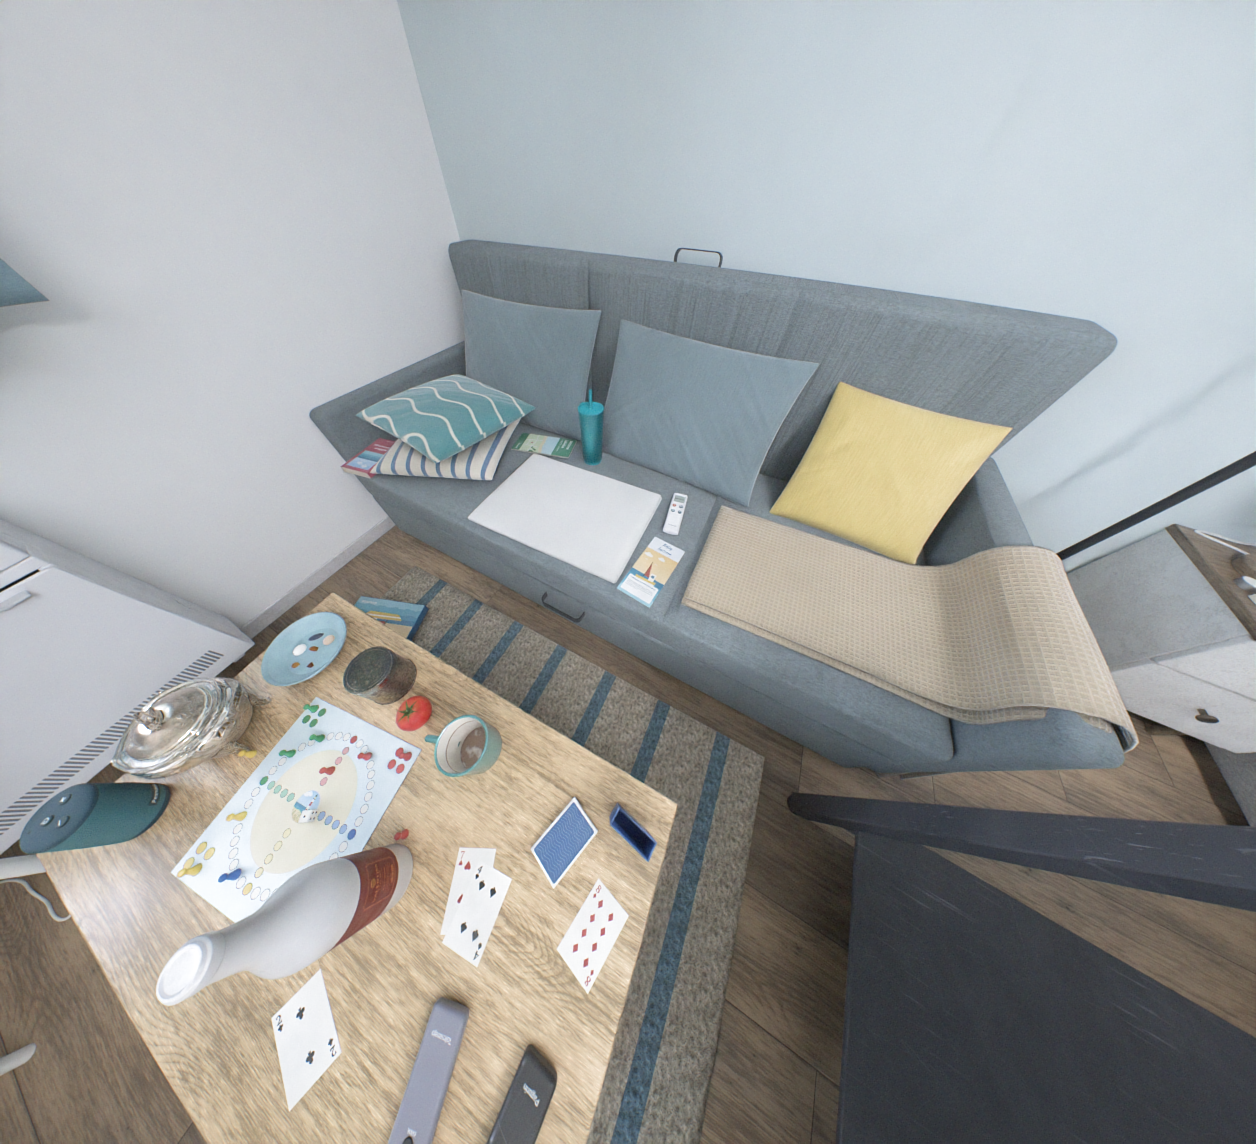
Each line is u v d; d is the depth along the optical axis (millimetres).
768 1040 601
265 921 266
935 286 742
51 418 626
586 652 1086
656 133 783
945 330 665
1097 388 727
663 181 840
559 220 1020
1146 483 793
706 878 742
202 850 450
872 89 601
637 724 947
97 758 732
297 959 281
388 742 542
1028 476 904
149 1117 531
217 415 837
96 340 639
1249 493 716
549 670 1043
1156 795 844
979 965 519
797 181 731
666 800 499
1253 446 667
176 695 478
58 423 635
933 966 519
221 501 908
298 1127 318
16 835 656
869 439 785
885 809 544
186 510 851
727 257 889
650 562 828
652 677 1037
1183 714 805
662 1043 596
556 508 936
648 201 884
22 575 565
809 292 738
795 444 984
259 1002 368
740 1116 549
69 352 617
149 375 716
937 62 550
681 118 745
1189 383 656
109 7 517
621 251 1001
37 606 586
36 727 634
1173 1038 467
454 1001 374
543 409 1138
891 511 796
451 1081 339
